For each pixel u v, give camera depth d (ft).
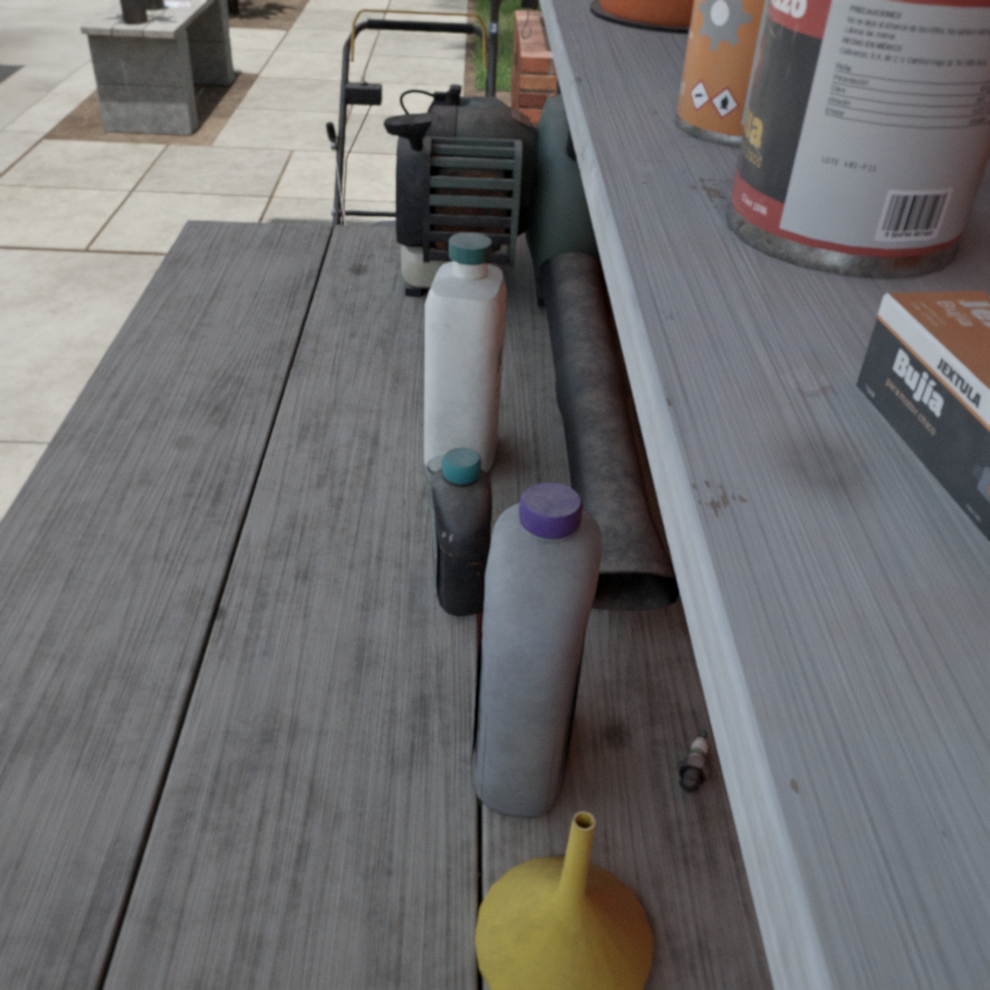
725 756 0.654
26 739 2.373
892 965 0.489
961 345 0.812
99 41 13.749
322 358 3.900
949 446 0.804
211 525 3.046
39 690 2.495
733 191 1.257
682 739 2.464
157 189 12.743
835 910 0.512
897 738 0.605
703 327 1.032
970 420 0.776
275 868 2.132
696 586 0.747
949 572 0.733
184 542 2.976
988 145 1.110
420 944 2.012
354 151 14.276
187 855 2.147
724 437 0.866
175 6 14.689
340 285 4.431
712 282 1.123
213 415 3.538
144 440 3.394
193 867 2.125
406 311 4.257
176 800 2.256
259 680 2.555
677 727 2.493
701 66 1.499
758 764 0.590
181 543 2.972
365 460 3.359
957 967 0.490
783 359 0.985
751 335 1.023
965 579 0.727
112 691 2.503
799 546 0.749
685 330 1.025
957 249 1.196
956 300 0.882
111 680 2.532
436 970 1.970
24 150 13.725
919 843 0.546
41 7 20.702
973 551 0.754
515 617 1.951
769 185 1.161
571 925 1.888
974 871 0.534
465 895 2.102
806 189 1.125
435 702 2.523
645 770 2.383
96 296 10.302
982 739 0.607
